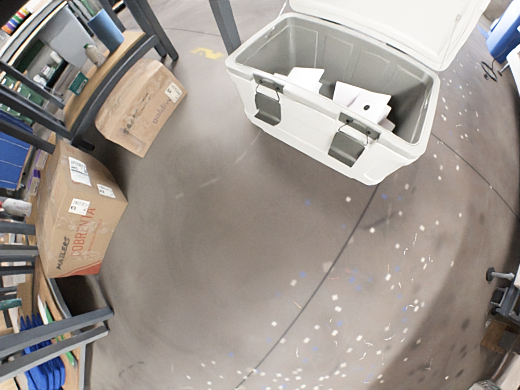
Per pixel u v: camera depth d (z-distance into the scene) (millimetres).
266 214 547
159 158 589
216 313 470
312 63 564
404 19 304
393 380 398
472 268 495
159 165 582
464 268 498
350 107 515
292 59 583
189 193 559
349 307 481
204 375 400
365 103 473
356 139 362
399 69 411
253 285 497
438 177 578
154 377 361
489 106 686
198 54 722
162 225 532
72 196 290
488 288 468
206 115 628
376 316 472
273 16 795
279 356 439
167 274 493
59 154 281
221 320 465
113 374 305
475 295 466
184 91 637
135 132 503
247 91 416
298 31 459
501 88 750
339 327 466
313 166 582
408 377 395
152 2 1106
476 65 779
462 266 500
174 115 633
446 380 361
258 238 530
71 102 445
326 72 573
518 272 318
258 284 498
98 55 436
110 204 458
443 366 391
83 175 360
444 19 242
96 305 421
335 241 529
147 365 377
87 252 387
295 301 487
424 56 353
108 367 314
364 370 420
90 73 487
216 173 575
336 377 415
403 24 317
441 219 543
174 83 568
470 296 468
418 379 386
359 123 327
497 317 421
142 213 539
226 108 634
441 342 428
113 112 422
